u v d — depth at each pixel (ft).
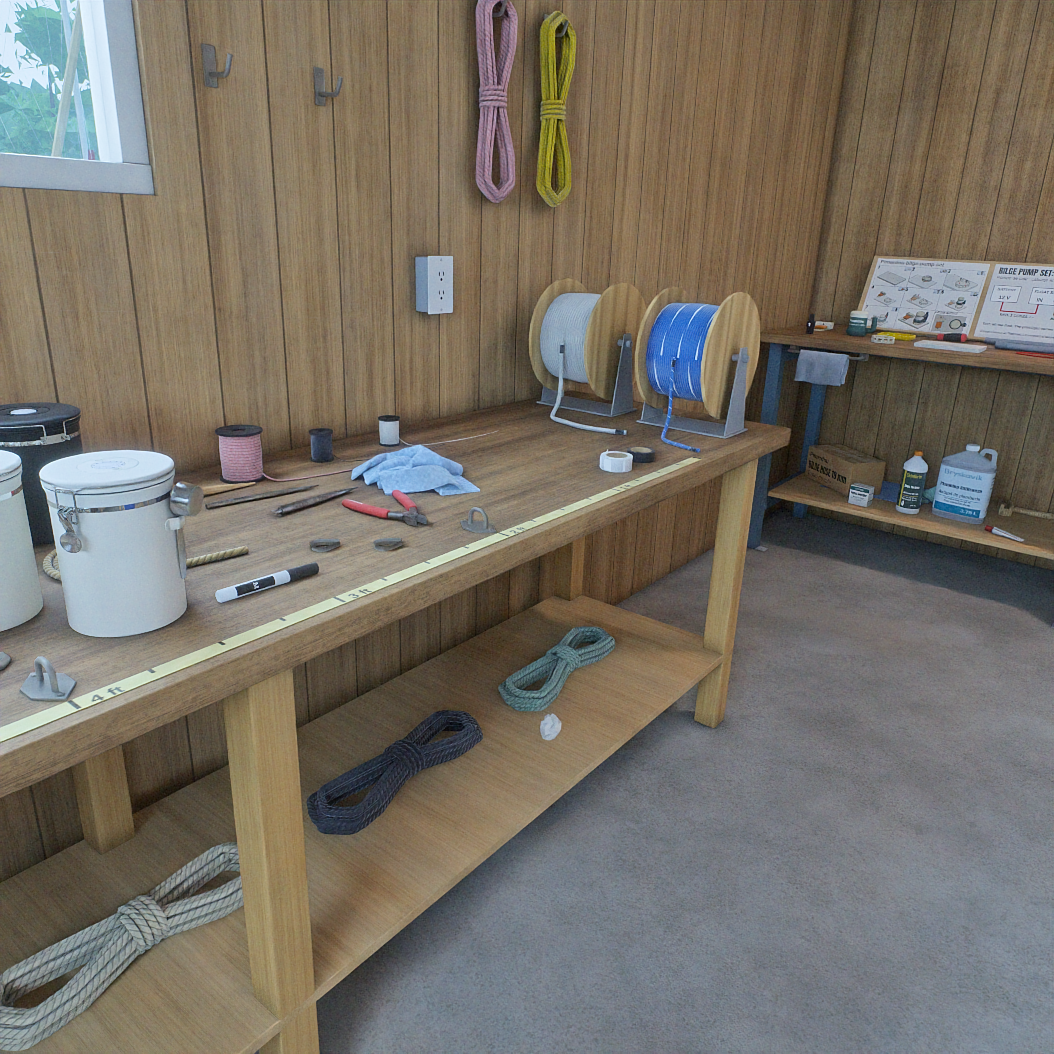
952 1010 4.623
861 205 11.329
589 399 7.247
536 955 4.868
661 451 5.614
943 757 6.898
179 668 2.690
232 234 4.716
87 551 2.761
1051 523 10.351
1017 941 5.099
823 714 7.455
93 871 4.395
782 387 11.963
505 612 7.759
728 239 9.547
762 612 9.433
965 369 11.049
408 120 5.513
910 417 11.621
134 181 4.258
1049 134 9.878
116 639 2.865
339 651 6.166
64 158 3.983
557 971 4.769
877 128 10.977
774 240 10.553
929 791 6.463
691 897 5.339
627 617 7.530
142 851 4.546
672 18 7.632
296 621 3.035
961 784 6.562
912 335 10.337
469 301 6.385
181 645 2.842
